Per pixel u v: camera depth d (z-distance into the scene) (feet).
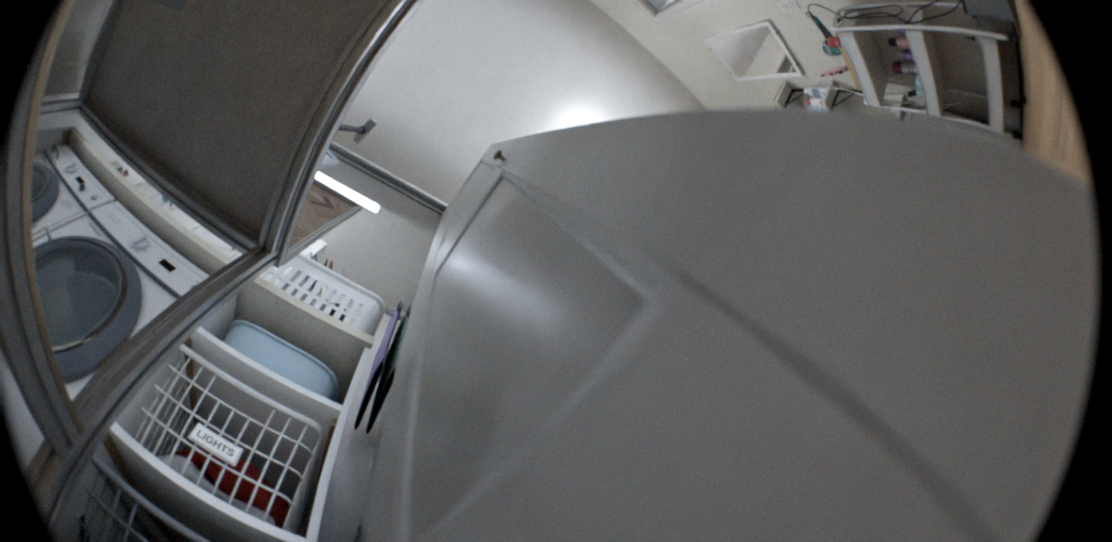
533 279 0.840
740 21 3.773
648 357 0.362
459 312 1.271
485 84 6.231
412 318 2.077
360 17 1.470
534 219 1.102
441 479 0.666
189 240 1.703
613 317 0.506
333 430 1.829
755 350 0.254
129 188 1.207
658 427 0.297
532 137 1.959
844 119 0.245
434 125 6.333
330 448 1.522
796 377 0.207
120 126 0.843
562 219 0.856
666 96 7.210
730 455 0.219
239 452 1.098
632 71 6.778
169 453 1.038
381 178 5.311
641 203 0.543
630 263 0.501
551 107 6.770
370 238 6.926
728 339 0.285
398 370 1.601
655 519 0.235
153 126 1.085
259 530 0.803
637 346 0.386
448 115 6.321
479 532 0.407
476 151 6.794
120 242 1.007
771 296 0.264
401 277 7.487
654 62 6.774
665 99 7.238
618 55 6.546
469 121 6.488
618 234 0.556
